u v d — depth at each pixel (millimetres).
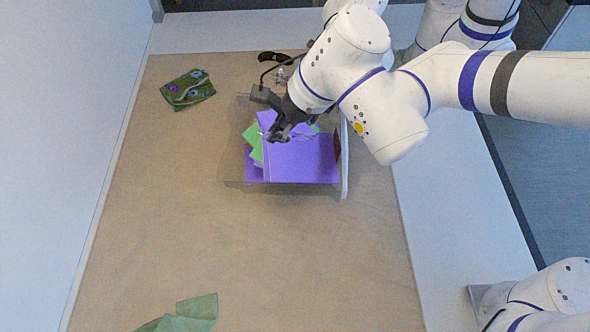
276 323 909
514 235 1028
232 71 1436
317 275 975
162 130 1272
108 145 1194
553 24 1869
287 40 1539
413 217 1066
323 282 964
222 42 1541
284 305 933
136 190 1137
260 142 1043
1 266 748
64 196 959
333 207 1089
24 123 827
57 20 958
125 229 1063
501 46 1057
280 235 1042
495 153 1192
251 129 1063
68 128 987
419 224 1053
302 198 1108
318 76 595
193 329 888
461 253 1002
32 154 848
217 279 975
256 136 1064
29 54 851
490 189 1113
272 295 948
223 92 1372
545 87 451
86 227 1053
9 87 787
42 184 878
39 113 877
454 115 1284
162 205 1105
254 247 1023
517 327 578
